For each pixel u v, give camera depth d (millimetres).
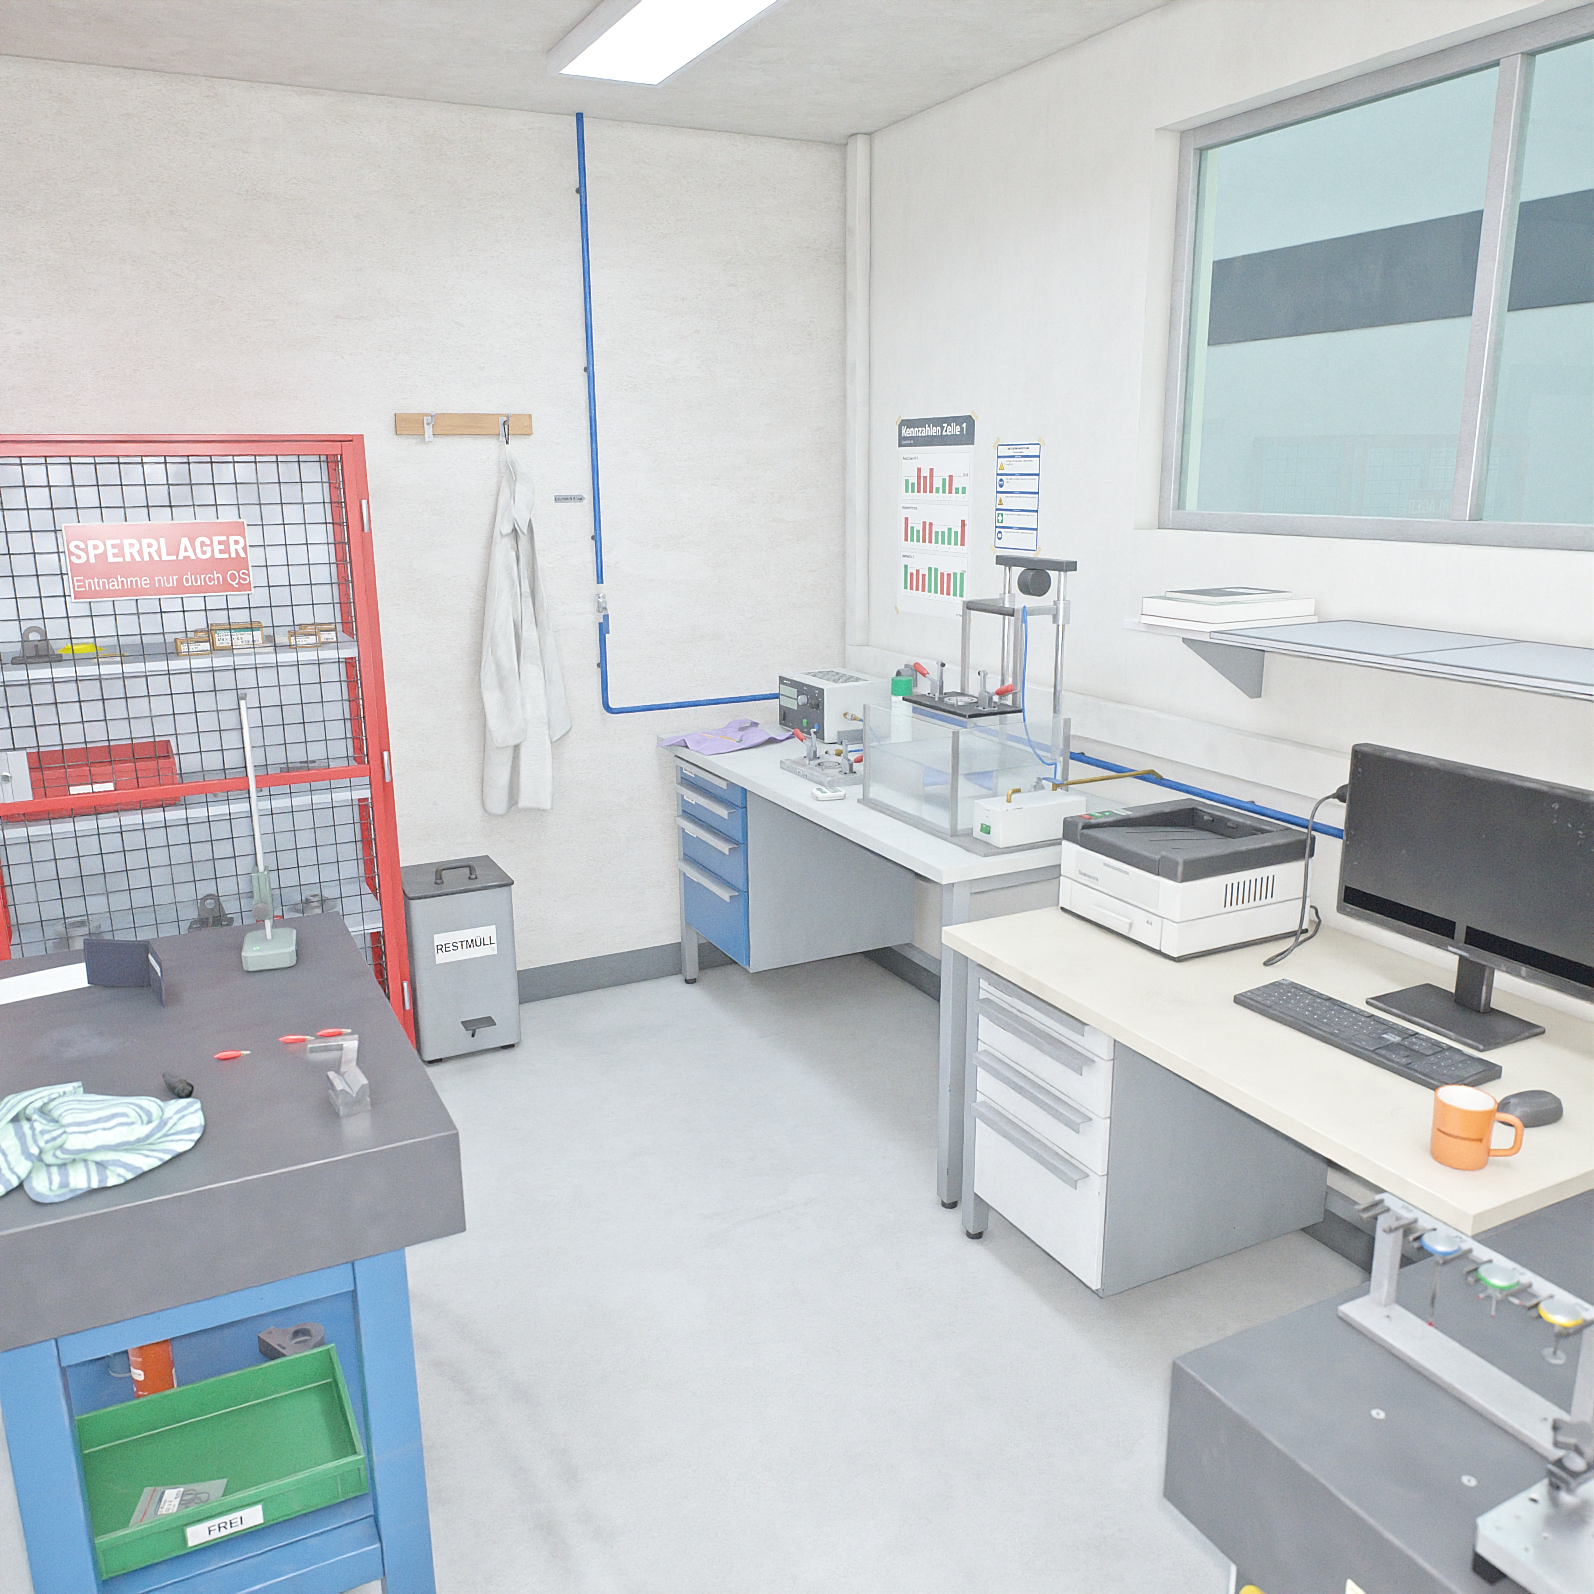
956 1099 3079
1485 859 2270
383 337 3755
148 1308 1597
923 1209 3148
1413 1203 1847
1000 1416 2462
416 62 3328
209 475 3619
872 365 4257
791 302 4275
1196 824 2995
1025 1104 2748
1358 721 2734
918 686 4145
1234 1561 1345
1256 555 2925
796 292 4276
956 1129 3098
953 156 3741
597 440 4091
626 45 3068
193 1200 1594
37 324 3384
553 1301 2817
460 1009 3930
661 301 4086
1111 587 3363
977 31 3138
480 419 3907
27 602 3492
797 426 4378
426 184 3719
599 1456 2374
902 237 4017
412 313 3776
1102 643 3419
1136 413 3208
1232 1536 1344
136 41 3142
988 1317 2748
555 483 4062
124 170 3396
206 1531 1914
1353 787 2500
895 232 4048
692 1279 2887
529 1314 2774
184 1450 2103
